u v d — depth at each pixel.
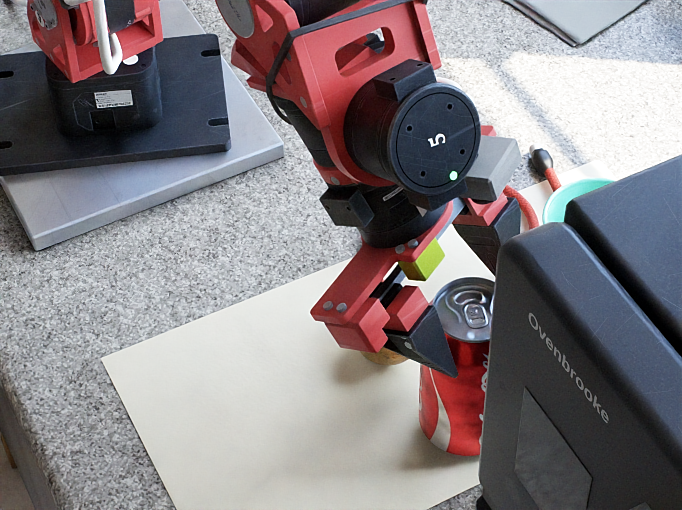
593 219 0.578
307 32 0.727
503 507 0.688
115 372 1.012
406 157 0.735
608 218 0.578
